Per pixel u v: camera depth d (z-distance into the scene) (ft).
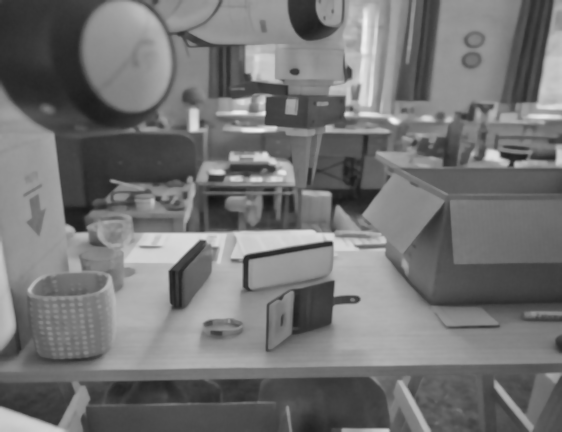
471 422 5.579
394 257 3.981
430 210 3.175
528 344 2.846
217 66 13.697
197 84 14.550
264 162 8.647
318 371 2.604
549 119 15.134
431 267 3.286
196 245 3.541
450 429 5.461
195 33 2.128
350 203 15.102
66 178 13.210
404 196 3.597
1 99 0.908
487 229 3.062
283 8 1.927
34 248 2.814
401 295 3.456
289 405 4.357
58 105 0.882
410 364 2.627
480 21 14.376
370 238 4.657
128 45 0.892
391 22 14.214
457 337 2.909
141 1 0.937
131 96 0.940
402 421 5.214
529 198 3.105
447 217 3.103
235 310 3.193
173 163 9.606
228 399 5.899
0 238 2.432
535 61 13.933
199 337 2.859
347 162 15.581
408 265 3.667
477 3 14.207
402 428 5.464
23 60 0.833
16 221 2.581
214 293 3.435
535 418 5.173
